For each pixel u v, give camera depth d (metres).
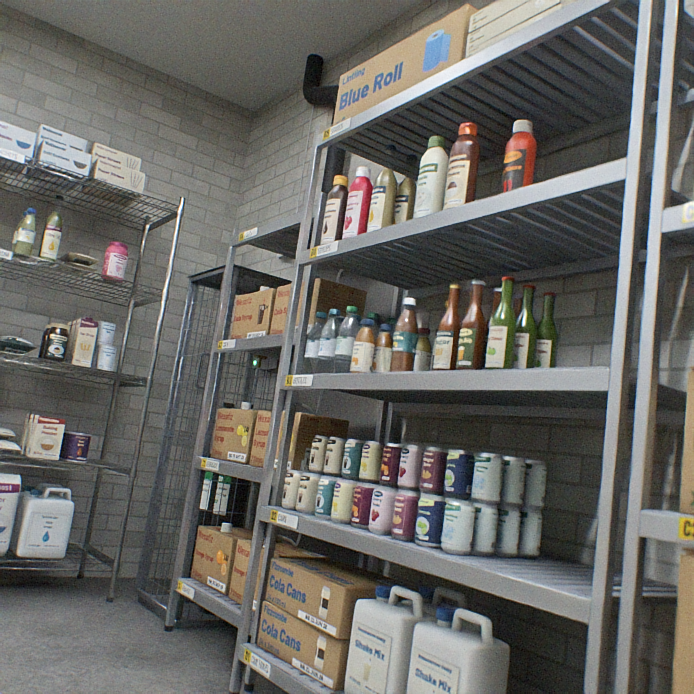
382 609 1.730
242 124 4.098
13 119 3.401
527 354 1.634
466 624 1.773
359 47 3.298
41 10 3.413
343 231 2.209
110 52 3.682
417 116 2.123
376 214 2.092
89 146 3.599
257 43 3.437
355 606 1.806
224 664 2.428
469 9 1.940
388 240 1.929
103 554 3.264
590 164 2.070
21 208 3.403
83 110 3.590
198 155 3.934
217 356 2.902
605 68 1.763
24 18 3.451
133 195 3.268
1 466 3.300
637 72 1.375
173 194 3.841
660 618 1.640
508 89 1.919
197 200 3.918
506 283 1.632
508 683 1.939
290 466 2.356
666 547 1.662
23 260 3.069
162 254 3.790
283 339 2.284
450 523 1.594
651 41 1.376
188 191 3.890
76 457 3.050
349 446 2.091
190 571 3.126
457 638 1.531
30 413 3.382
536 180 2.230
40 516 2.953
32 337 3.403
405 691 1.654
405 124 2.183
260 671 2.009
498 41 1.729
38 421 2.969
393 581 2.053
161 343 3.763
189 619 2.837
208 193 3.957
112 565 3.084
